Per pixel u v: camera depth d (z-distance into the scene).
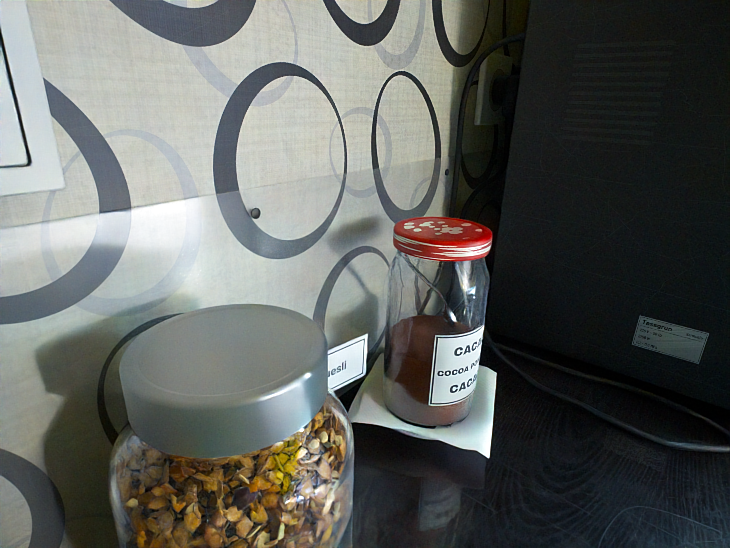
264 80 0.314
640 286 0.468
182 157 0.280
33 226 0.226
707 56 0.388
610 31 0.425
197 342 0.227
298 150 0.354
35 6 0.206
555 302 0.527
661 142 0.424
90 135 0.237
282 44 0.318
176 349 0.220
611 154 0.452
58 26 0.215
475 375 0.414
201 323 0.246
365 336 0.370
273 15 0.307
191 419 0.183
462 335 0.378
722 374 0.445
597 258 0.486
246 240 0.335
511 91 0.560
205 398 0.185
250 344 0.227
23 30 0.192
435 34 0.465
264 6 0.299
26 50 0.194
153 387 0.190
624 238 0.465
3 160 0.199
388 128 0.440
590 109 0.452
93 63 0.230
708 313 0.438
